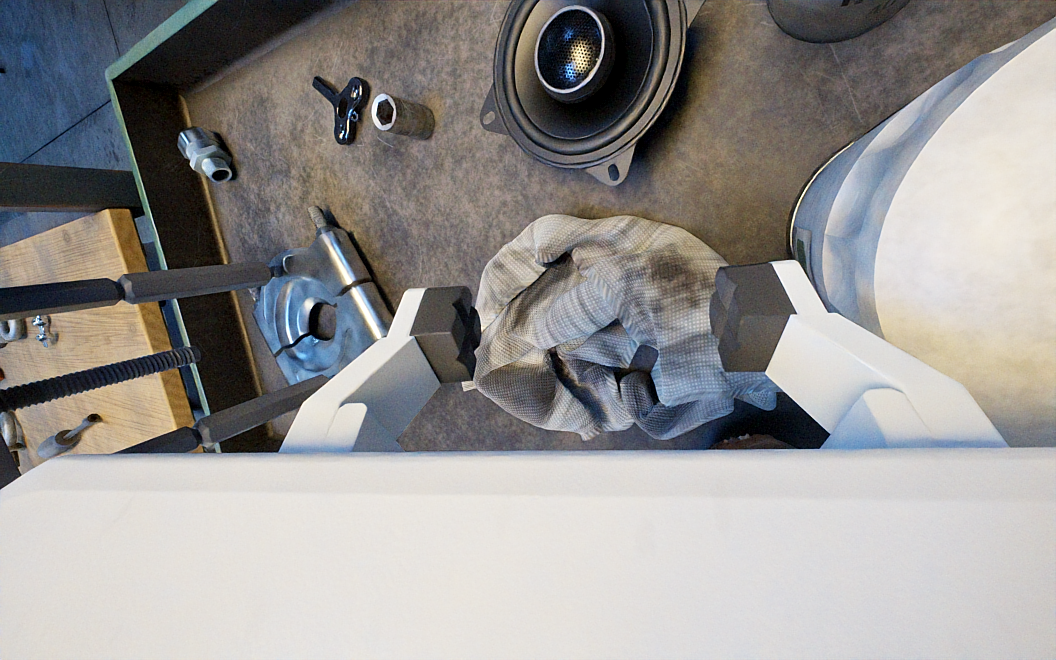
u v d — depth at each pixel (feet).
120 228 1.439
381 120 0.948
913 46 0.606
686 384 0.718
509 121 0.767
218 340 1.580
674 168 0.792
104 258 1.504
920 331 0.254
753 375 0.683
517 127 0.763
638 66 0.652
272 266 1.283
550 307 0.878
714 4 0.704
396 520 0.170
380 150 1.116
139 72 1.292
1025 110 0.212
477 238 1.037
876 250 0.261
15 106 8.788
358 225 1.220
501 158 0.955
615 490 0.165
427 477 0.182
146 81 1.354
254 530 0.177
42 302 0.855
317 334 1.437
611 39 0.630
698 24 0.721
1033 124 0.210
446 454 0.193
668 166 0.796
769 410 0.814
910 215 0.246
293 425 0.244
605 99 0.702
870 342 0.222
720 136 0.744
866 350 0.219
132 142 1.363
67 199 1.350
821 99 0.668
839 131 0.667
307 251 1.212
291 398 1.135
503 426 1.142
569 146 0.717
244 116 1.345
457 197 1.036
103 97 6.964
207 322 1.548
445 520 0.167
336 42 1.099
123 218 1.446
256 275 1.219
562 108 0.737
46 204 1.311
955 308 0.240
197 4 1.037
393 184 1.122
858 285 0.286
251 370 1.679
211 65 1.302
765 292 0.261
